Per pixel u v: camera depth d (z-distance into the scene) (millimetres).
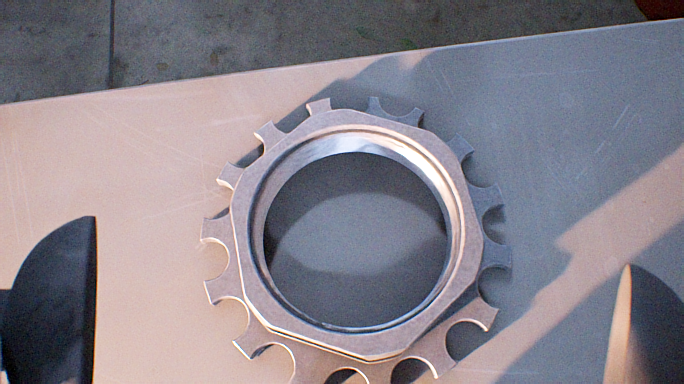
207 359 209
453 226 206
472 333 210
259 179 208
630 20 1125
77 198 232
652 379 74
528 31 1120
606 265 217
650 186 228
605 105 241
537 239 221
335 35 1128
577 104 241
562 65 248
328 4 1154
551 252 219
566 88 244
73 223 89
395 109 243
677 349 76
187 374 207
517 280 216
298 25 1138
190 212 229
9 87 1105
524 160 233
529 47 252
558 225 223
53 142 241
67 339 75
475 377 204
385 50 1113
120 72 1110
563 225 223
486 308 206
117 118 244
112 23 1154
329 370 200
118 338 212
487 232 223
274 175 213
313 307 214
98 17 1158
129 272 221
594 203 226
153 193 232
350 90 246
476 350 207
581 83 245
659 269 216
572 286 215
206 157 237
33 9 1170
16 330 78
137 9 1162
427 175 220
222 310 215
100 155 238
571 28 1121
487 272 217
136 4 1166
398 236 223
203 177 234
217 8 1158
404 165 231
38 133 243
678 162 231
